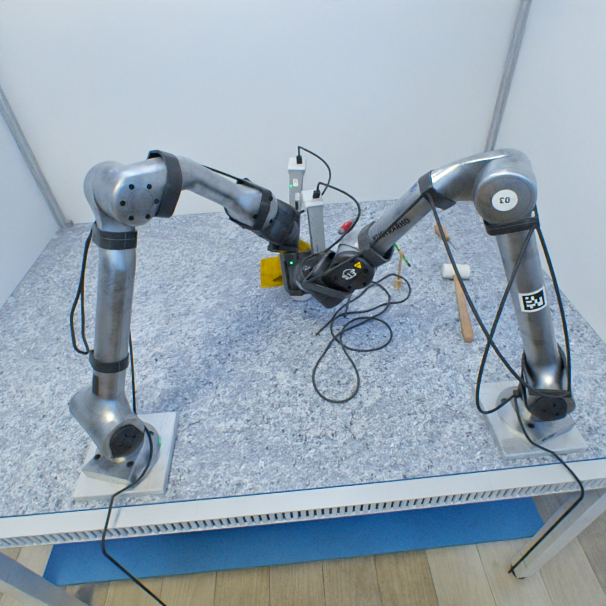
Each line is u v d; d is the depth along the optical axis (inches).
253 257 44.51
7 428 29.56
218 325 36.81
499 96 45.20
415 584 47.63
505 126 45.80
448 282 40.11
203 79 42.04
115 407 23.25
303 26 39.66
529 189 17.15
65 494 25.78
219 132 45.73
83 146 45.47
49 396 31.58
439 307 37.48
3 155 41.67
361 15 39.42
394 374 31.97
